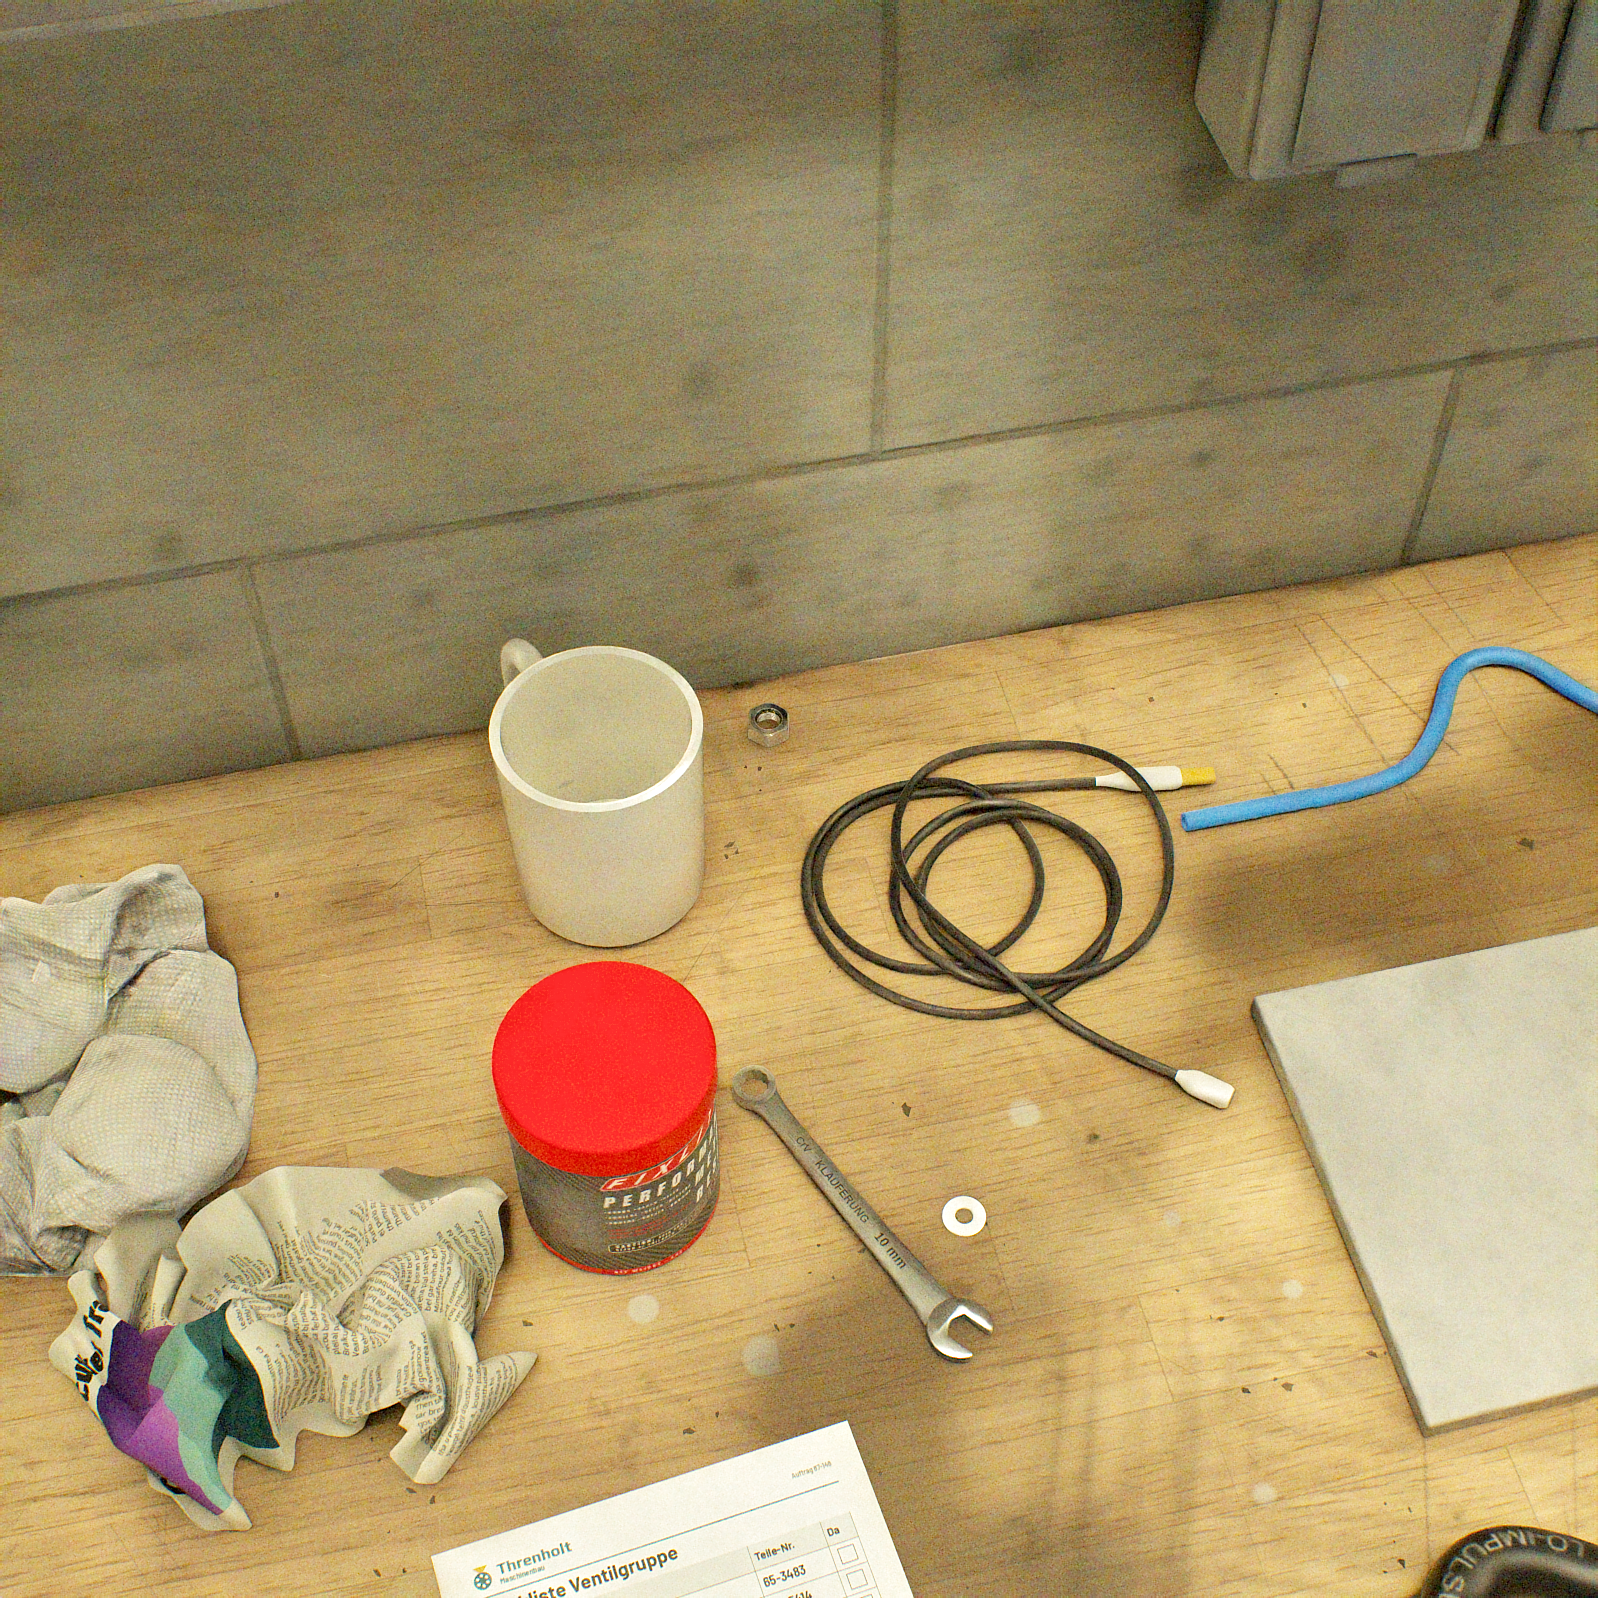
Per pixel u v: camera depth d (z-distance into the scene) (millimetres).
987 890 939
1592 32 750
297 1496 785
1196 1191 856
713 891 939
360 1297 792
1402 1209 840
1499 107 786
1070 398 919
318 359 817
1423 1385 799
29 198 739
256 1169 862
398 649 943
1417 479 1006
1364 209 875
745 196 804
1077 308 882
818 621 989
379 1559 772
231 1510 764
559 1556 772
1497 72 764
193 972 878
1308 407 954
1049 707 997
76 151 729
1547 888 939
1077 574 1004
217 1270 818
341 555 895
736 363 864
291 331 805
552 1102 770
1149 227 858
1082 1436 799
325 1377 788
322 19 713
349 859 949
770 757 981
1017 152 816
